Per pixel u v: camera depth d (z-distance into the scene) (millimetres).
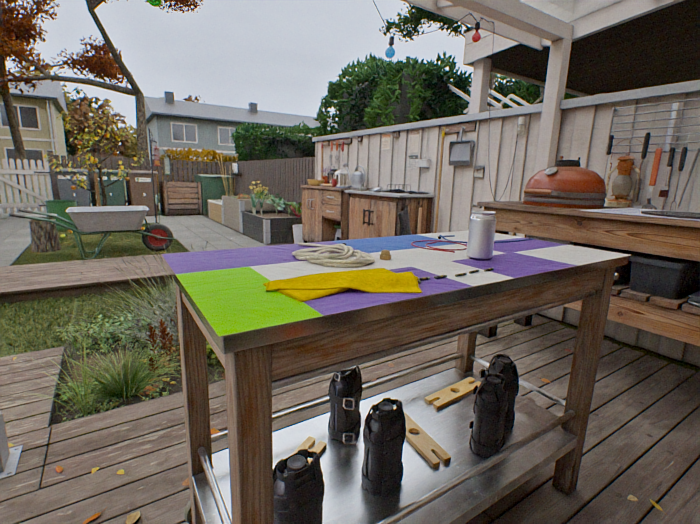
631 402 1827
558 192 2069
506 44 3332
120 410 1653
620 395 1884
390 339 686
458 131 3442
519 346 2409
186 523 1131
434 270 861
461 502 959
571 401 1228
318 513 790
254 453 570
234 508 603
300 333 550
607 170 2473
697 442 1554
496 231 2393
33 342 2520
